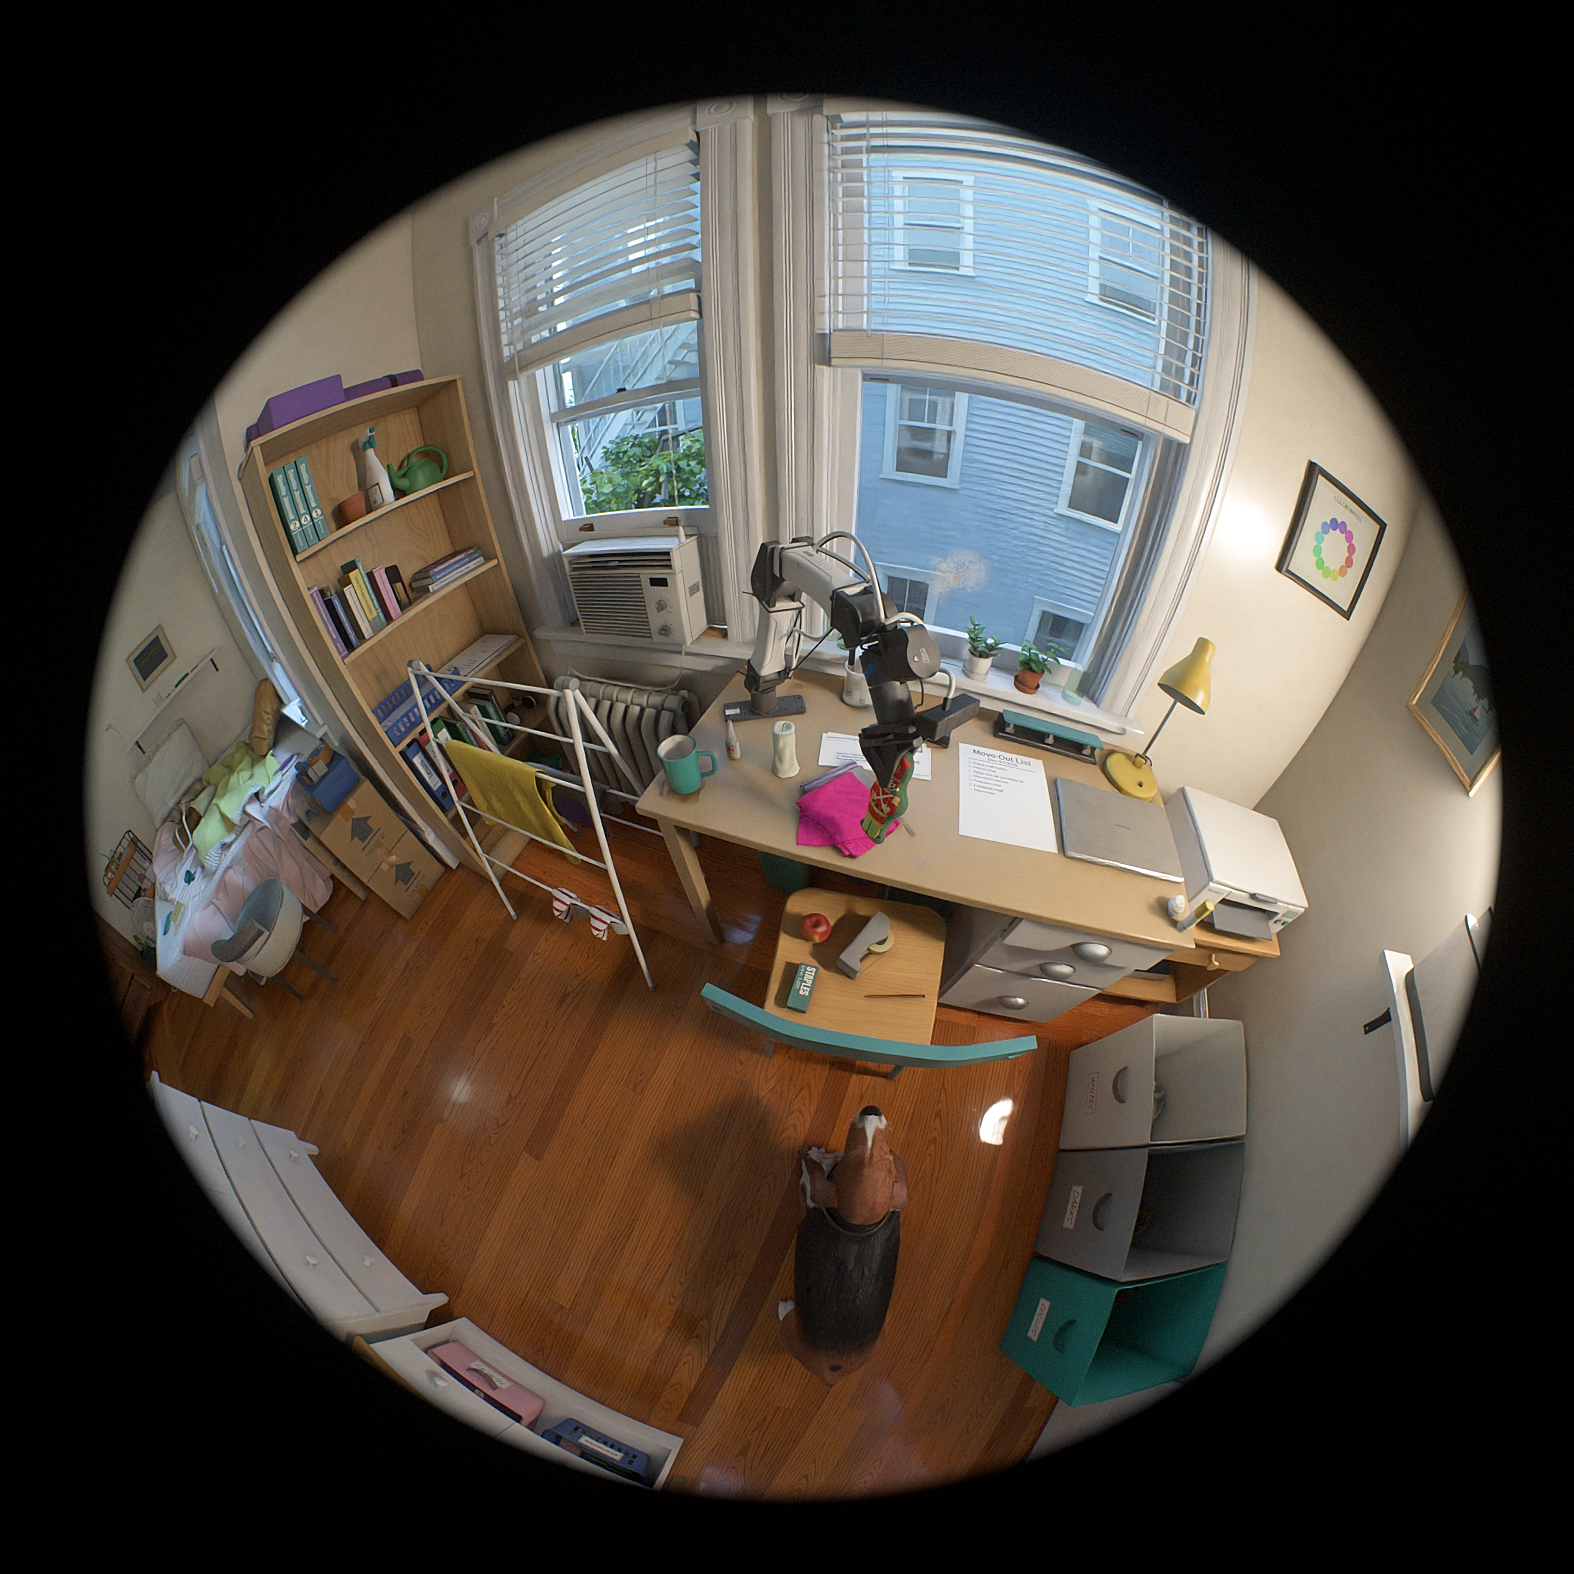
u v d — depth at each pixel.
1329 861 0.545
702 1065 1.145
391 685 1.106
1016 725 0.991
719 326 0.566
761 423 0.751
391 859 1.289
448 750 0.944
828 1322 0.435
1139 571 0.708
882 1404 0.354
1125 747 1.016
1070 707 0.954
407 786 1.150
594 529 1.117
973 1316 0.552
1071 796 0.845
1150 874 0.708
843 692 1.102
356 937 1.303
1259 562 0.510
